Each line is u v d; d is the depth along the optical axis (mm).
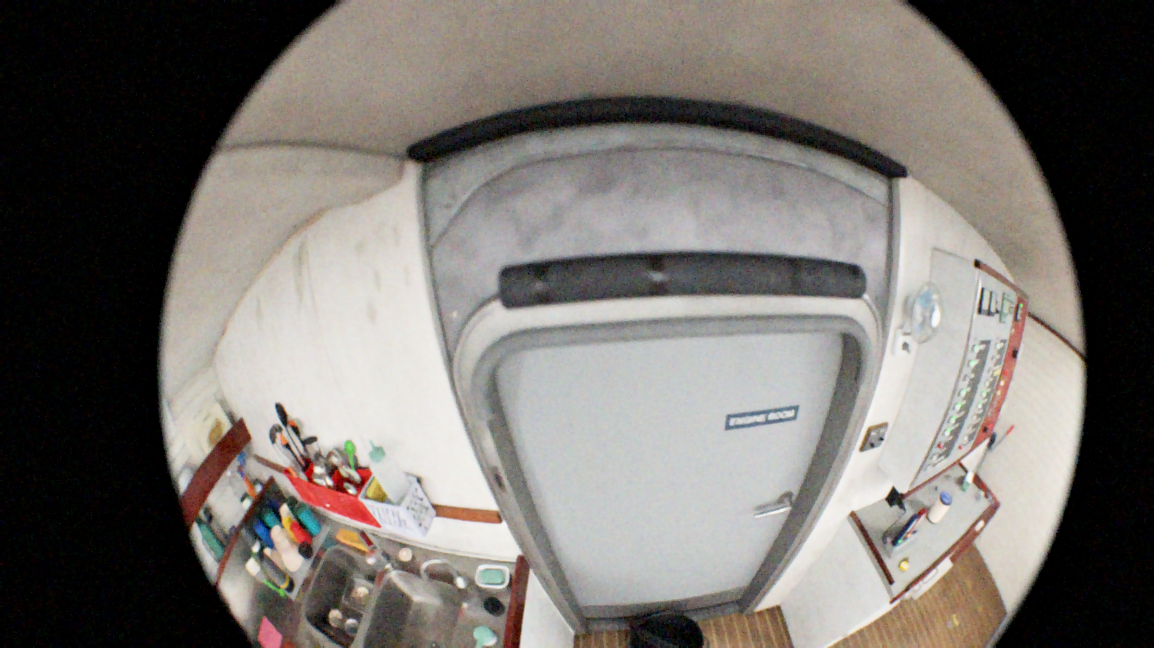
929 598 744
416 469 653
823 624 802
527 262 498
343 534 720
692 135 411
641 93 328
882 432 665
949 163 198
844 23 63
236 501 427
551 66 222
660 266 446
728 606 1322
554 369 667
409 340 510
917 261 470
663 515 893
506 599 688
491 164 416
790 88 239
